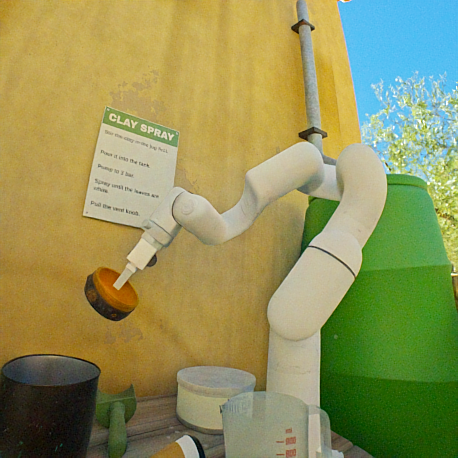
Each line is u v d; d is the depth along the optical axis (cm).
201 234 69.6
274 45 147.9
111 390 62.4
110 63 94.8
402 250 73.1
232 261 96.2
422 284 68.3
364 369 62.5
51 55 84.0
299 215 120.4
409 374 59.0
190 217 66.7
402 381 58.5
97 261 73.2
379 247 75.1
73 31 90.5
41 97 78.8
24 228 65.8
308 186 71.3
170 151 95.7
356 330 67.7
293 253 112.0
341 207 59.3
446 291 69.9
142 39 104.9
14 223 64.8
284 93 139.8
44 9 86.7
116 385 63.5
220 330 85.0
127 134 89.3
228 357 82.8
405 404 57.3
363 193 56.8
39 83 79.5
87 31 93.4
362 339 66.0
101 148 83.4
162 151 94.1
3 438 21.8
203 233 69.4
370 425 58.2
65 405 23.6
